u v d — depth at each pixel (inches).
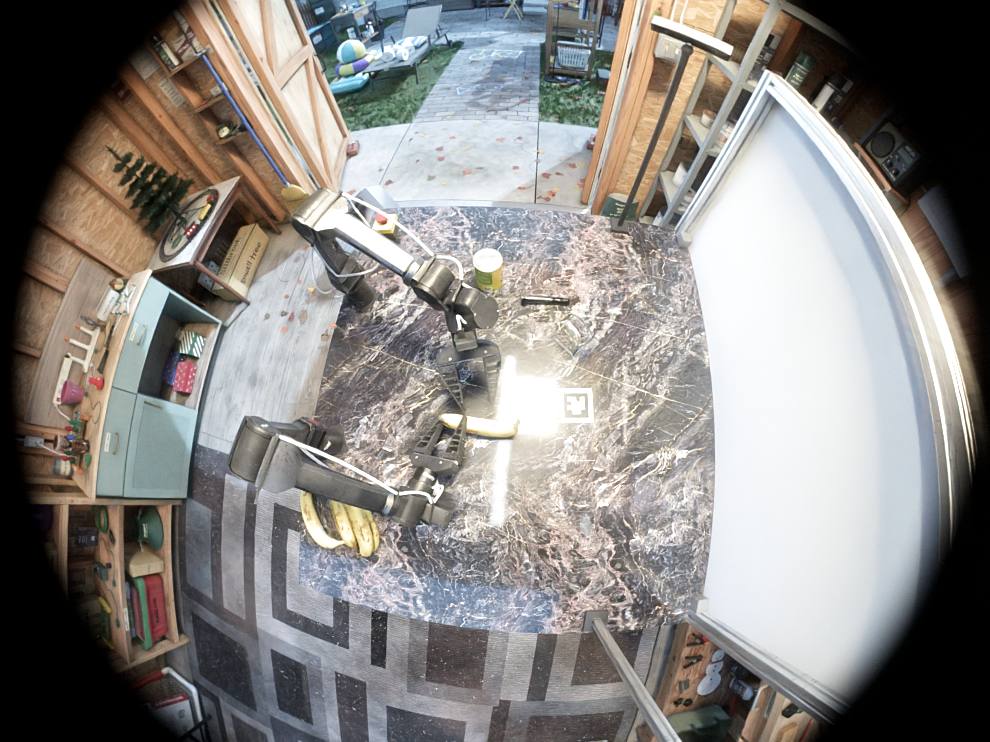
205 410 61.40
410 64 89.64
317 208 17.45
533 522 26.74
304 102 55.03
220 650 41.56
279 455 14.03
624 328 31.89
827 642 7.76
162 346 58.95
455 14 158.04
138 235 44.99
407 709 40.66
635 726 36.85
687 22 23.02
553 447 28.67
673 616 22.89
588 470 27.92
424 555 26.05
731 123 30.43
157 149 39.35
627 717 37.99
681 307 32.49
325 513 27.24
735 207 23.93
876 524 7.90
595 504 26.96
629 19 26.82
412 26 98.80
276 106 43.43
